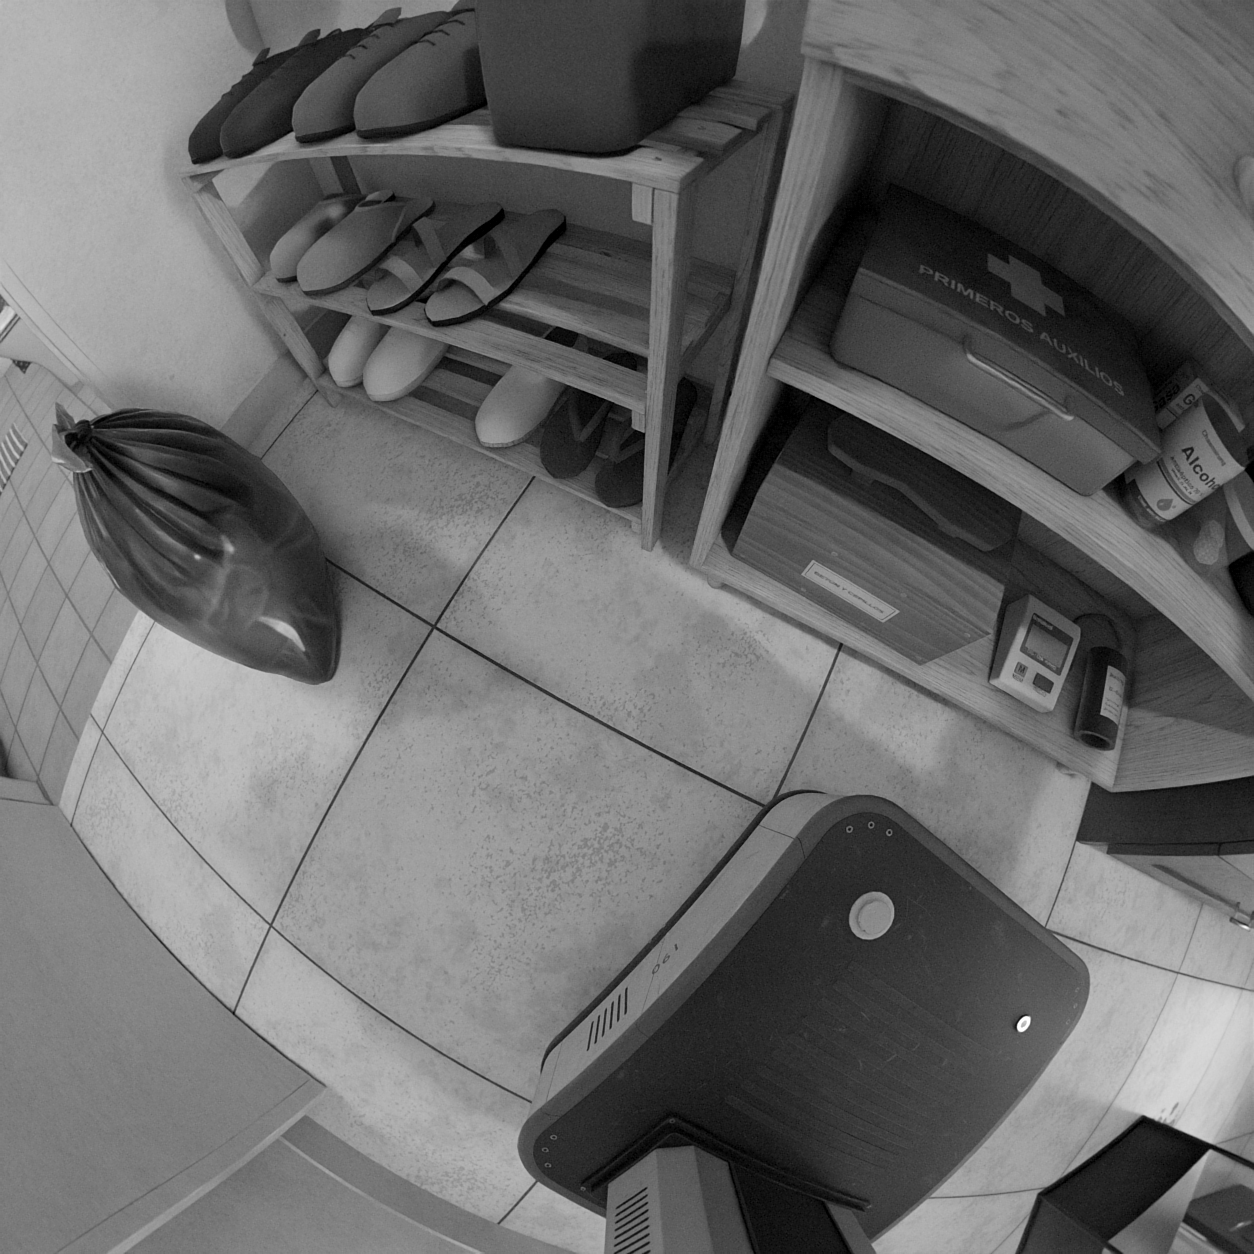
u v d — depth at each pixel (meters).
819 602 0.646
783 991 0.389
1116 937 0.578
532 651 0.758
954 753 0.704
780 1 0.243
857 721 0.723
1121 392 0.235
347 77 0.265
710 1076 0.362
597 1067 0.368
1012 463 0.309
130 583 0.446
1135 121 0.065
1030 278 0.267
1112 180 0.097
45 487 0.901
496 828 0.678
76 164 0.236
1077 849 0.642
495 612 0.776
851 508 0.518
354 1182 0.407
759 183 0.413
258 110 0.290
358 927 0.625
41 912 0.374
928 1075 0.347
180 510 0.439
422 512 0.831
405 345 0.747
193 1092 0.331
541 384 0.734
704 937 0.444
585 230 0.592
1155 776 0.483
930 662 0.630
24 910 0.339
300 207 0.687
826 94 0.149
